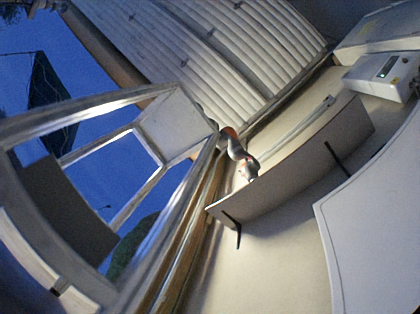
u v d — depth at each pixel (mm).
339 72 1447
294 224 691
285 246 613
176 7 1938
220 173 2138
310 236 549
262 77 1943
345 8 1583
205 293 639
